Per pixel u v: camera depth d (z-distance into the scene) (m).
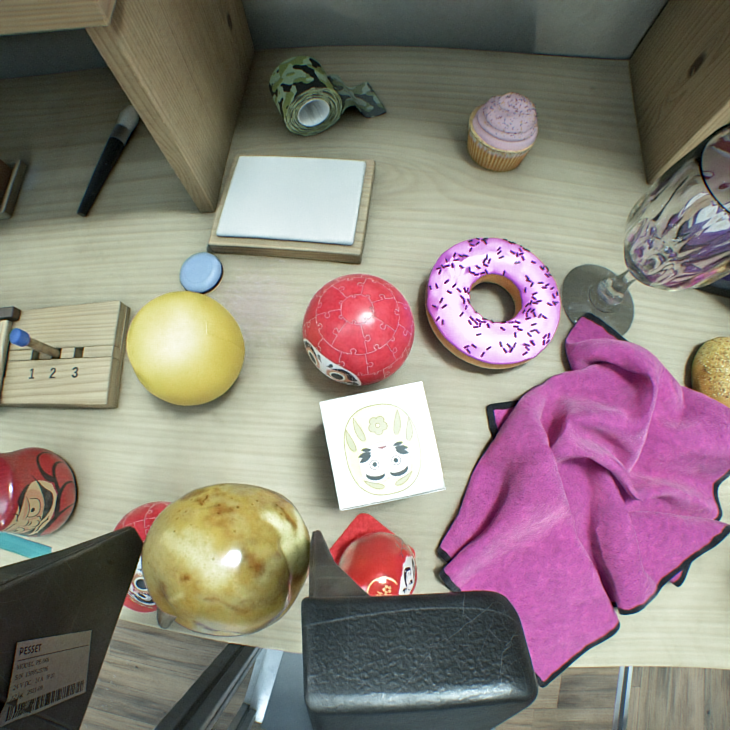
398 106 0.356
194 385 0.263
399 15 0.338
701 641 0.269
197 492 0.144
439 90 0.355
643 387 0.259
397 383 0.319
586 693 0.947
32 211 0.378
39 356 0.328
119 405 0.336
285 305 0.335
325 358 0.262
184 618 0.132
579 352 0.290
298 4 0.335
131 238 0.359
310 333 0.263
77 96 0.398
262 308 0.336
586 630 0.272
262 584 0.127
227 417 0.326
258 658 0.907
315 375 0.325
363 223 0.323
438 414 0.313
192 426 0.328
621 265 0.316
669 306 0.308
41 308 0.335
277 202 0.325
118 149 0.367
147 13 0.201
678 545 0.258
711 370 0.273
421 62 0.363
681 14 0.283
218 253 0.347
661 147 0.301
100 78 0.399
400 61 0.365
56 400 0.320
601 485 0.272
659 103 0.302
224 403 0.328
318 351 0.263
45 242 0.369
